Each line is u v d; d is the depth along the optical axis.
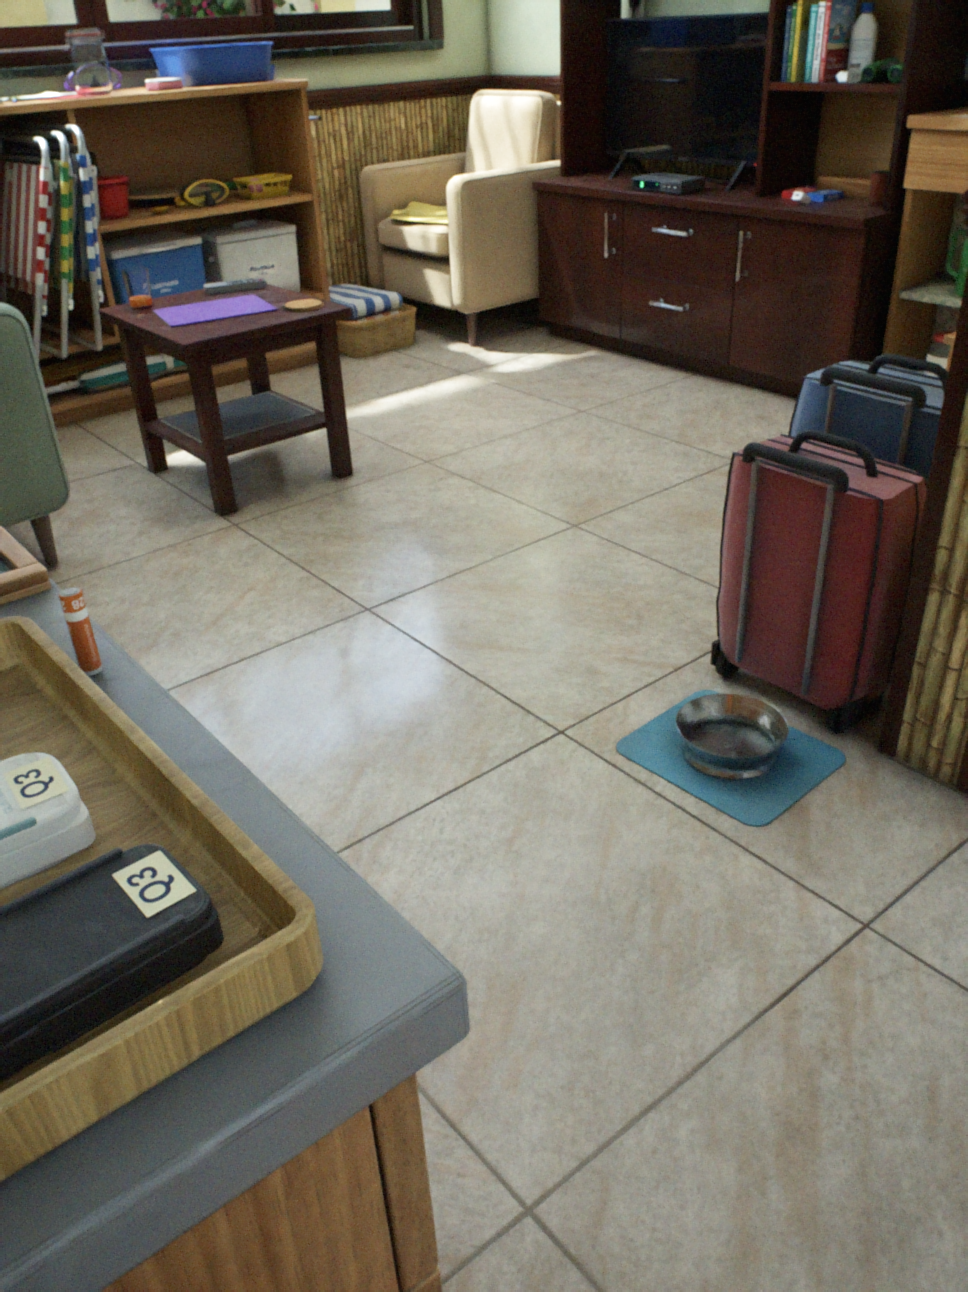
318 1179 0.329
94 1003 0.309
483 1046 1.258
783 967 1.341
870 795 1.623
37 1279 0.263
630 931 1.405
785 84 2.972
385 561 2.401
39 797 0.376
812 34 2.902
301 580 2.338
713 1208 1.074
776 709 1.731
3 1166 0.273
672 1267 1.025
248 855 0.344
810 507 1.615
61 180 2.925
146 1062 0.292
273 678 1.991
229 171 3.735
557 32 3.929
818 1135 1.139
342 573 2.359
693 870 1.499
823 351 3.057
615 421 3.151
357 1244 0.358
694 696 1.872
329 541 2.508
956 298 2.866
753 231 3.095
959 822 1.560
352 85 3.935
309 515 2.646
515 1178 1.112
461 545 2.457
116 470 2.982
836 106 3.155
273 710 1.898
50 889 0.336
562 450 2.961
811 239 2.957
